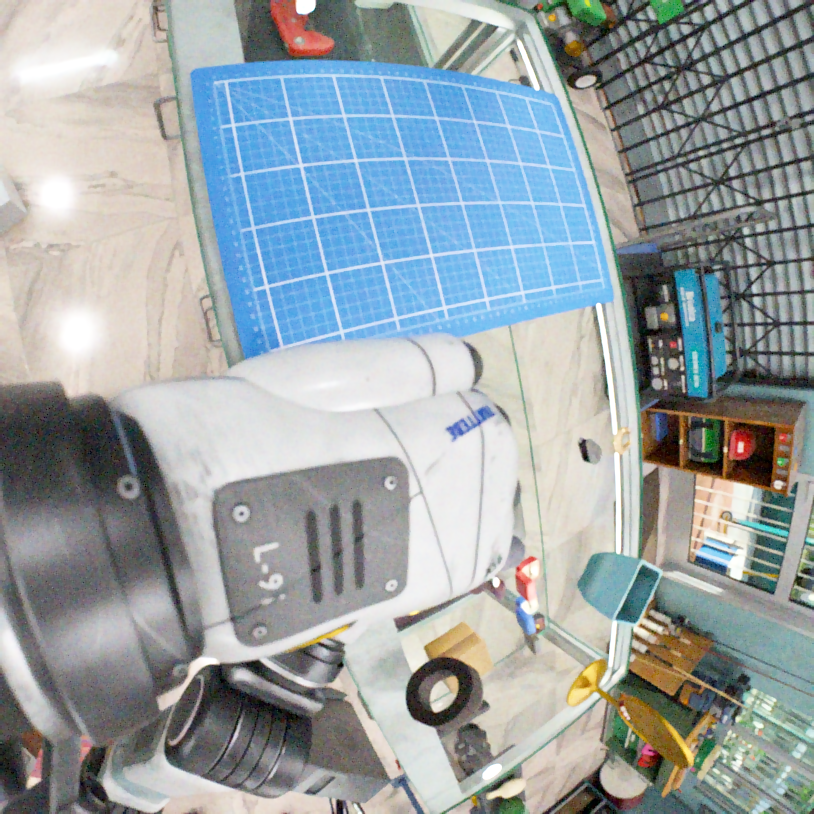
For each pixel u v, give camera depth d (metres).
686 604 2.228
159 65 0.849
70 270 0.864
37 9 0.605
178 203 0.983
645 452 2.033
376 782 0.979
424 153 0.317
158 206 0.957
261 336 0.280
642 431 1.992
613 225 1.823
